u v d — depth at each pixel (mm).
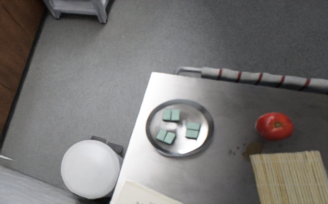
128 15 1752
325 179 572
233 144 664
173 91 750
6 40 1692
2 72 1742
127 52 1708
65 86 1865
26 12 1786
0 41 1648
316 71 1270
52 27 2008
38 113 1924
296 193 590
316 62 1276
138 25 1708
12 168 1937
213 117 695
